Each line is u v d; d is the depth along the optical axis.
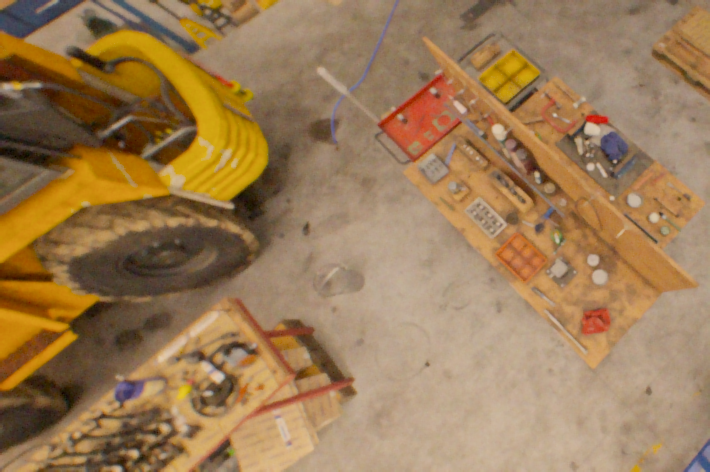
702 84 3.113
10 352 2.079
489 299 2.671
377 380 2.531
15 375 2.046
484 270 2.728
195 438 1.645
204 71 2.359
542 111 2.097
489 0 3.395
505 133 1.525
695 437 2.424
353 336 2.609
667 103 3.092
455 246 2.778
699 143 2.991
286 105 3.112
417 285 2.702
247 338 1.760
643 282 1.820
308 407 2.127
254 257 2.715
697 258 2.740
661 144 2.991
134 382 1.589
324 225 2.829
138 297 2.243
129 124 2.304
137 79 2.376
